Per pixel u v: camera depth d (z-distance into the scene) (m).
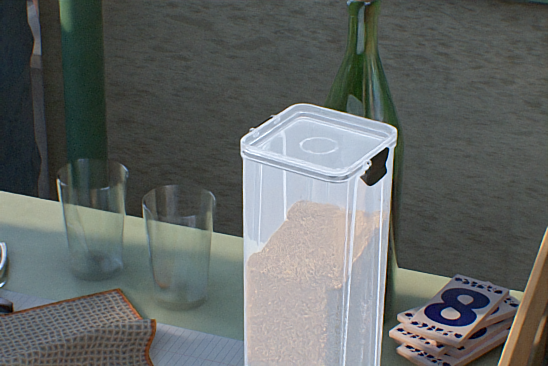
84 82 1.943
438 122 2.202
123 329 1.423
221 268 1.589
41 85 3.095
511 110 2.155
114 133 2.403
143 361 1.431
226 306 1.524
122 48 2.334
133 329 1.426
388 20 2.164
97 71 1.946
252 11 2.232
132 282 1.562
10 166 2.200
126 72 2.350
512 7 2.092
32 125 2.293
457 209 2.249
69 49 1.928
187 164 2.380
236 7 2.238
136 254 1.612
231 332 1.482
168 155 2.385
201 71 2.303
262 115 2.297
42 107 3.116
